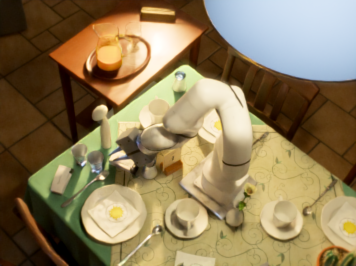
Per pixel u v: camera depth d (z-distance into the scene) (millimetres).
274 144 1954
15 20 3155
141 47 2260
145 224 1740
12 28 3194
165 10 2355
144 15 2354
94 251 1679
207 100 1394
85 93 3003
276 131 2189
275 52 887
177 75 2045
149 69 2196
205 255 1690
